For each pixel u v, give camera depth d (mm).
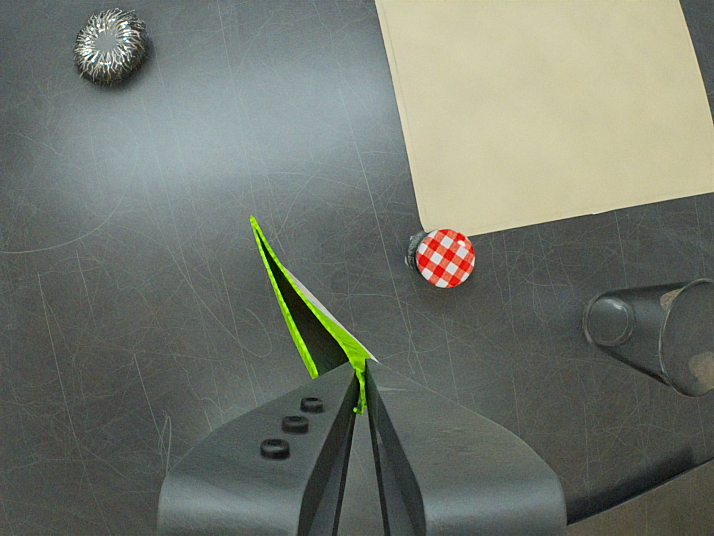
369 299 482
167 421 464
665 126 513
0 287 443
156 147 458
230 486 69
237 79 465
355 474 485
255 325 472
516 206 495
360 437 484
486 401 497
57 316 451
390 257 484
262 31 466
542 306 501
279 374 475
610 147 505
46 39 441
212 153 464
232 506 67
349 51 475
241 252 469
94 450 457
